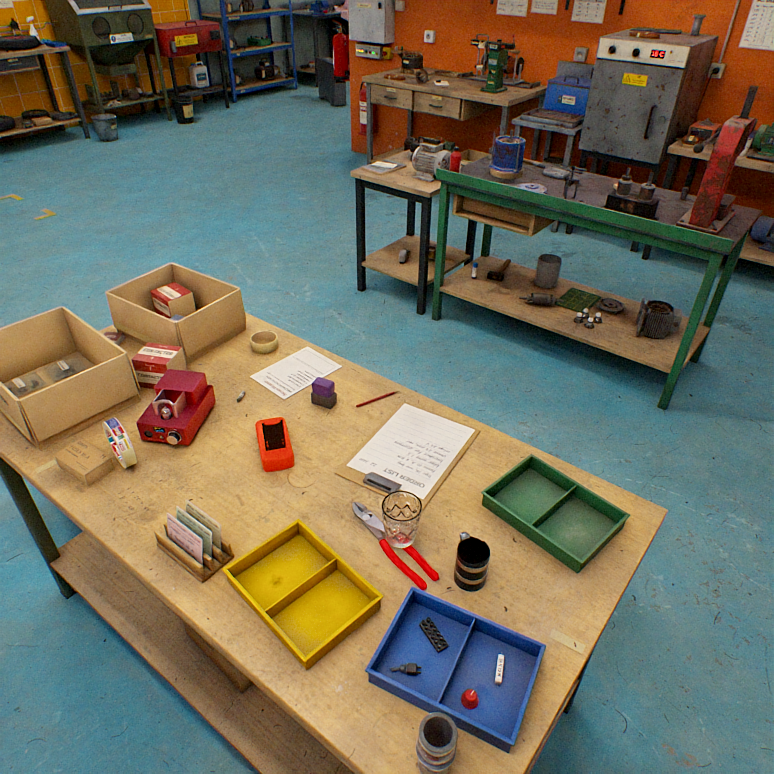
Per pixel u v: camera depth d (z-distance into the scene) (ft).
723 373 10.433
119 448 4.354
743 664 6.292
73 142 20.966
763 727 5.796
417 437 4.855
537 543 4.030
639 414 9.524
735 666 6.274
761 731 5.766
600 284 13.002
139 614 5.976
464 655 3.408
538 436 9.084
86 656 6.282
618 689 6.070
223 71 24.297
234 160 19.564
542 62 15.434
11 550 7.330
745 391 10.031
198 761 5.505
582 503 4.321
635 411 9.582
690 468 8.579
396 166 11.309
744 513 7.926
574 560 3.829
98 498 4.325
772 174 13.551
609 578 3.839
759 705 5.960
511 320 11.766
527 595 3.735
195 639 5.653
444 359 10.677
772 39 12.441
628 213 8.824
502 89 14.891
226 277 13.067
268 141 21.327
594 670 6.223
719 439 9.076
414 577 3.778
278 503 4.307
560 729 5.761
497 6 15.443
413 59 16.059
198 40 22.938
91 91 21.493
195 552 3.792
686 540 7.564
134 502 4.299
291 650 3.385
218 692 5.378
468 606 3.670
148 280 6.136
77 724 5.748
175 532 3.871
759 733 5.752
